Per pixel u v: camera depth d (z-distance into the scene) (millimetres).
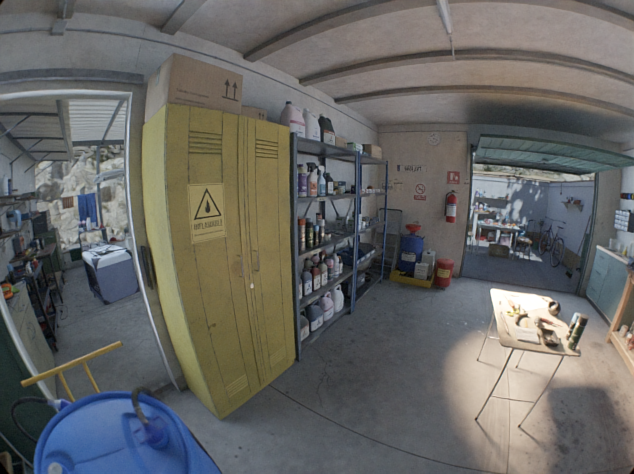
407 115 3047
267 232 1377
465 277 3500
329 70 1820
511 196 5600
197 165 943
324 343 2084
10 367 336
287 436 1103
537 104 1641
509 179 5548
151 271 1112
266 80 1699
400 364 1743
